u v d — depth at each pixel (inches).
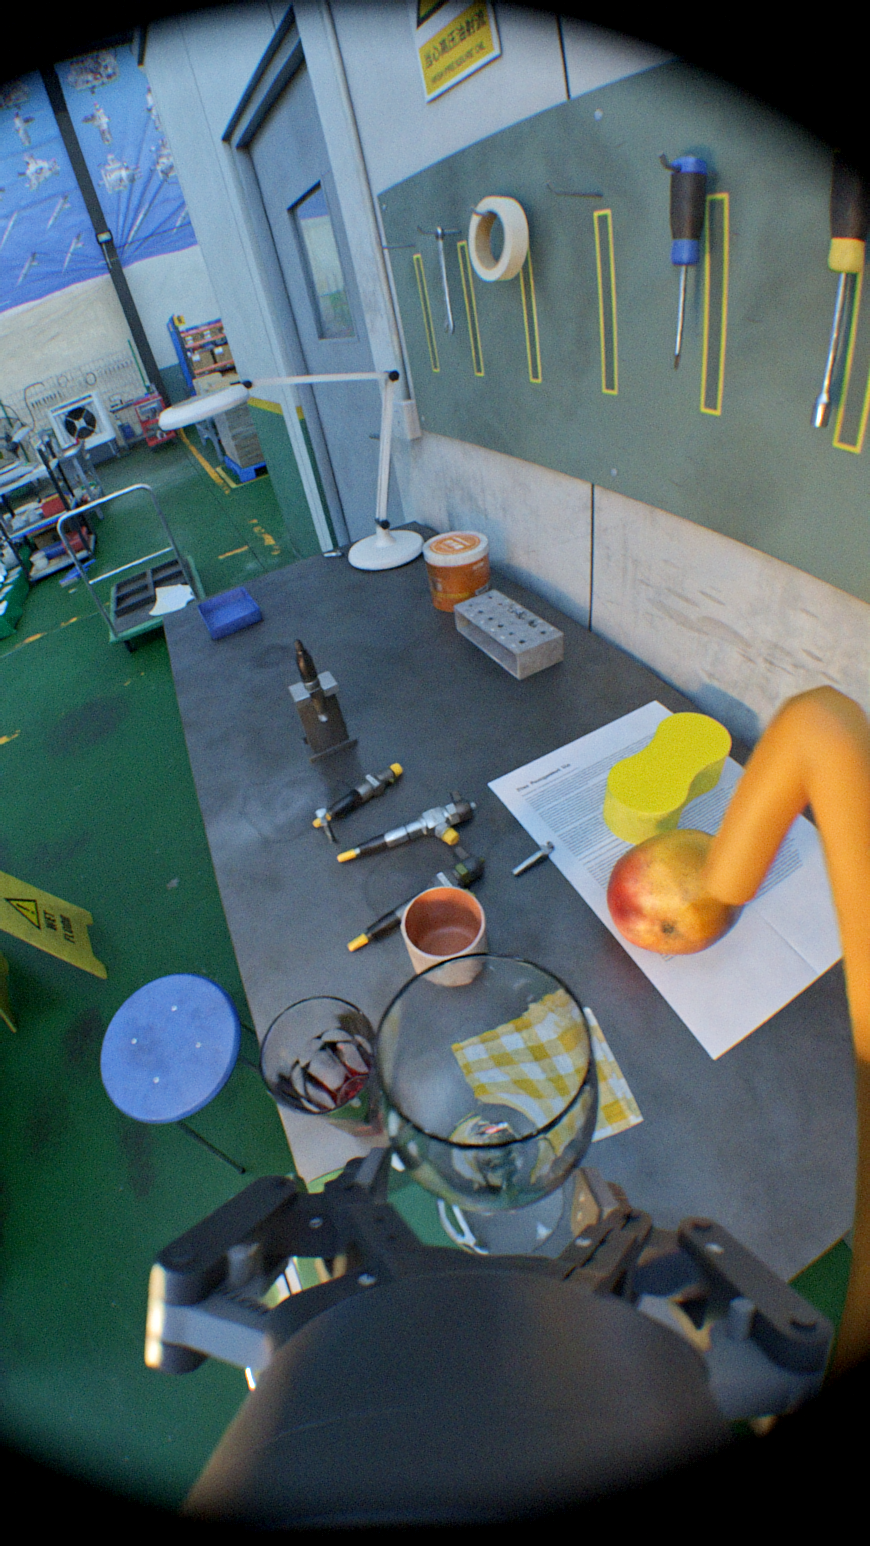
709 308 17.91
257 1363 3.16
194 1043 37.92
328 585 50.25
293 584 52.05
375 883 26.39
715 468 21.93
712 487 22.61
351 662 40.23
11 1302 38.19
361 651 41.00
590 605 37.17
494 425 36.55
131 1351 34.98
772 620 23.43
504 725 32.25
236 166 58.76
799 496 18.68
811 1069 16.21
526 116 19.87
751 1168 14.68
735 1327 3.06
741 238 14.96
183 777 87.66
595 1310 2.25
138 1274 39.78
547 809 27.28
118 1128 50.12
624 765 25.17
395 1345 2.03
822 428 16.36
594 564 34.74
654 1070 17.85
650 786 23.98
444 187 27.30
